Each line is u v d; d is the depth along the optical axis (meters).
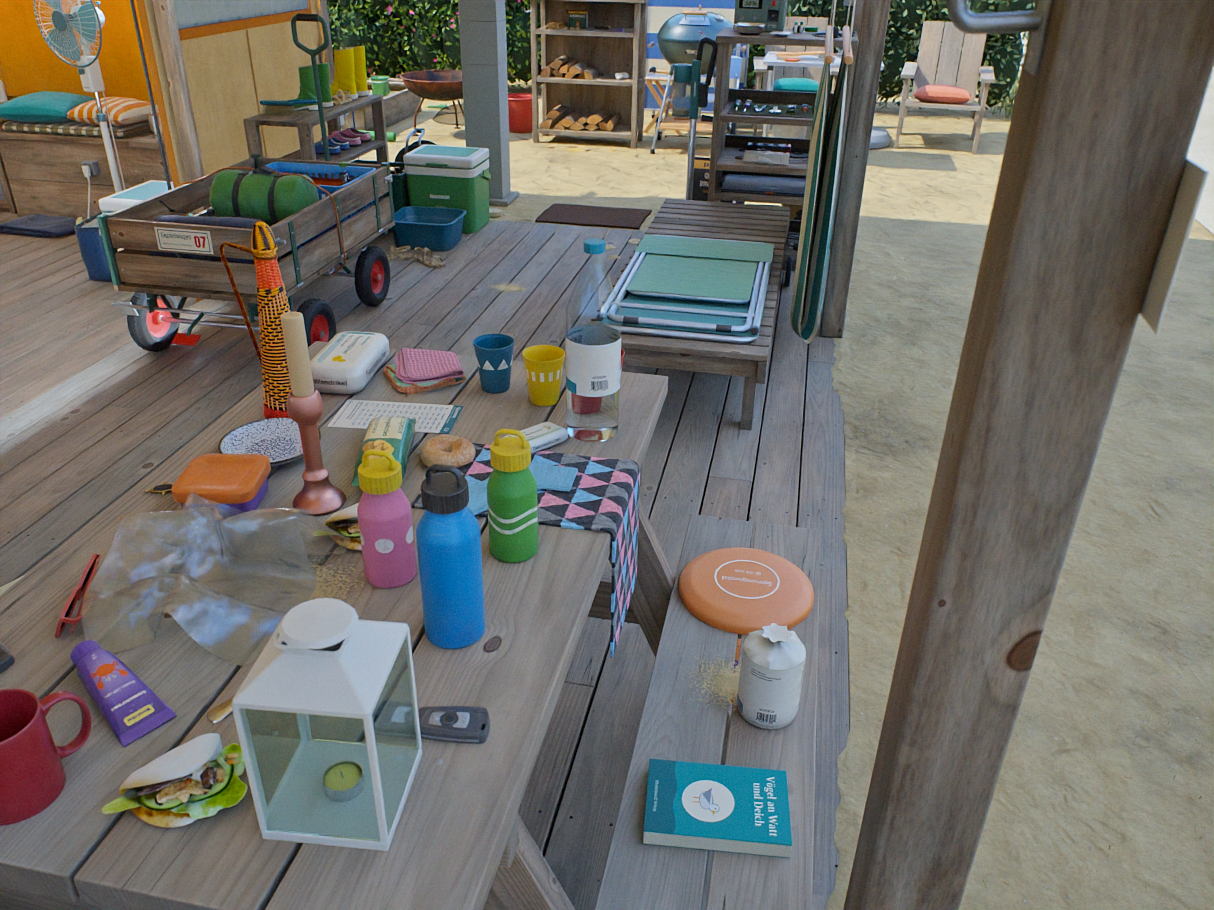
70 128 5.076
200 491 1.333
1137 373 3.730
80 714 1.030
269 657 0.837
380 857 0.879
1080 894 1.717
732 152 4.796
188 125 3.925
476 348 1.700
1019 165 0.620
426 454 1.486
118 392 3.444
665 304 3.292
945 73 7.620
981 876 1.746
